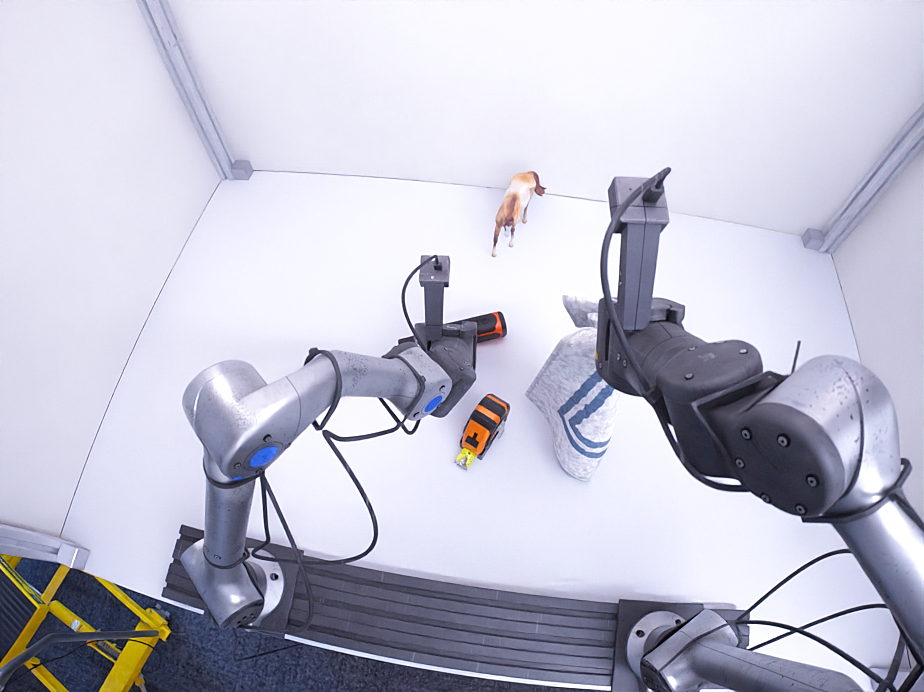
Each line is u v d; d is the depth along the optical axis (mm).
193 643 1399
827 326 909
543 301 941
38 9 537
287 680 1358
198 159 1020
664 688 486
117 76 719
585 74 803
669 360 321
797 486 205
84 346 767
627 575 703
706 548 716
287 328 920
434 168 1064
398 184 1099
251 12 765
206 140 1013
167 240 966
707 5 641
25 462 646
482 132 958
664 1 654
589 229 1029
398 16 756
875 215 843
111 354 841
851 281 921
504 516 752
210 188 1090
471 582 705
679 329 368
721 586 686
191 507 756
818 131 781
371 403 845
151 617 1330
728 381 258
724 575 694
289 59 853
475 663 615
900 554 183
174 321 932
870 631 627
